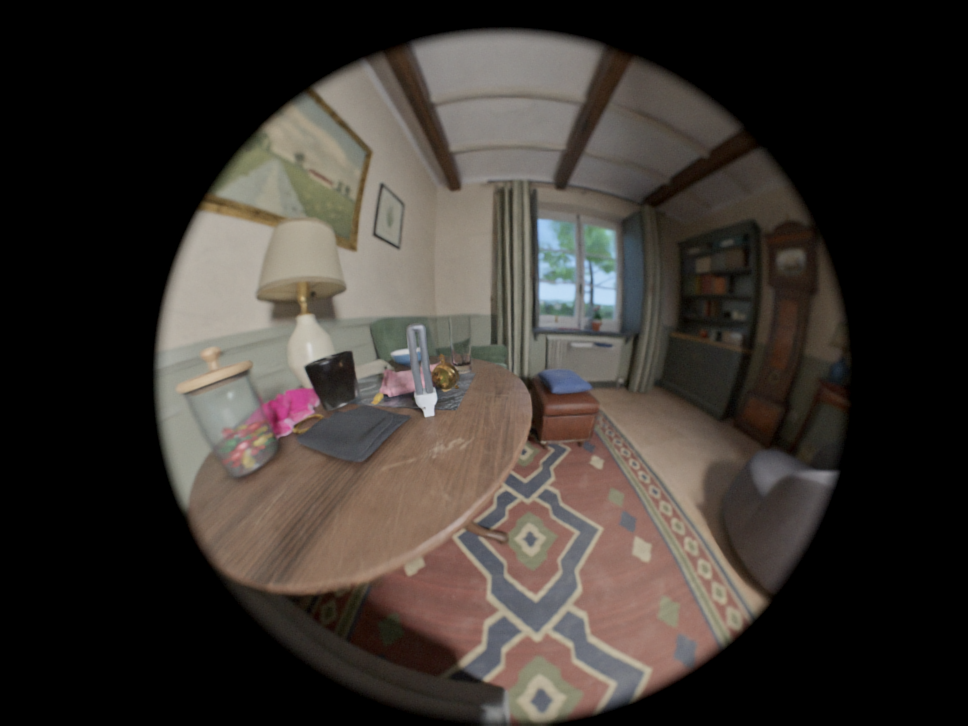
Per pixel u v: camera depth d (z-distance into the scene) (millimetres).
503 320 1825
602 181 1187
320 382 231
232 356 165
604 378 2059
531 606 304
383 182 623
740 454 625
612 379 2054
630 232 1455
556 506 726
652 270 1423
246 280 167
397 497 124
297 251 189
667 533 432
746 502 231
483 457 184
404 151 640
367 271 772
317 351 320
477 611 288
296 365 279
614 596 277
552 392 1061
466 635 204
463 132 673
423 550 85
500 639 197
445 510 119
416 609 261
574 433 1066
